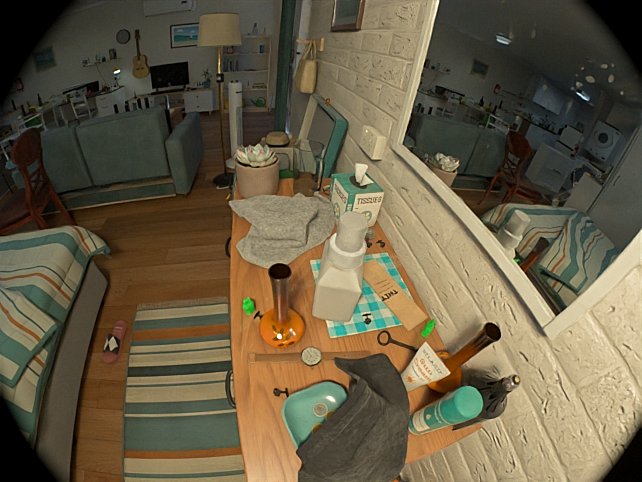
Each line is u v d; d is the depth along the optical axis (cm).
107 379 92.8
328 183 91.7
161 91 334.0
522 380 31.4
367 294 57.8
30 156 96.8
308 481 28.6
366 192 66.6
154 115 148.5
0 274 60.4
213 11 289.9
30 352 49.6
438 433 36.3
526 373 30.8
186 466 75.3
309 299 55.1
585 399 20.2
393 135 66.3
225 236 180.7
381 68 66.1
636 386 14.0
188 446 82.0
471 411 25.4
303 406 38.1
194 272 153.3
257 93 419.8
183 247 167.1
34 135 96.5
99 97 281.9
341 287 42.3
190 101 361.3
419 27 45.3
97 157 151.2
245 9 302.8
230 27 133.4
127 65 301.3
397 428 33.0
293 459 31.8
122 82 318.4
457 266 47.9
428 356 35.4
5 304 50.6
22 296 54.6
